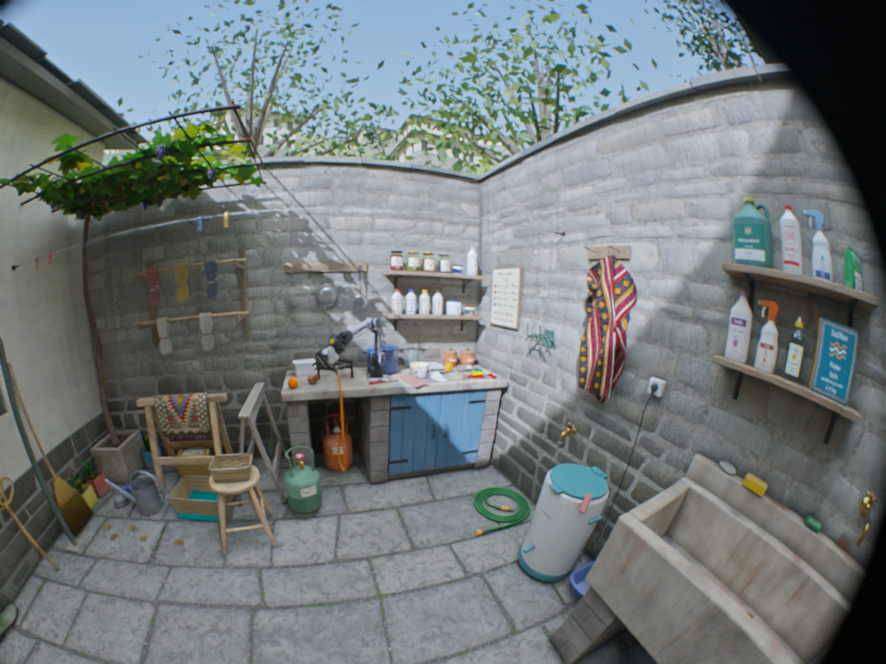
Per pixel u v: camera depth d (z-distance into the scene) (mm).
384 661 955
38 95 535
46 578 943
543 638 949
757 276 403
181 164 1272
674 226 761
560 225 1466
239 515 1856
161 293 2019
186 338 2173
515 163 1702
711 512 611
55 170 1094
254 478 1554
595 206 1172
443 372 2335
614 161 945
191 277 2036
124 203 1569
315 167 1951
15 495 983
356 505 2016
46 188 904
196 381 2292
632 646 732
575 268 1429
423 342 2565
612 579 668
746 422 550
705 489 688
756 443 497
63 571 1045
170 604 1108
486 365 2529
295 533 1733
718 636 234
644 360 1065
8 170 658
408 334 2519
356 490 2184
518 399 2113
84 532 1402
